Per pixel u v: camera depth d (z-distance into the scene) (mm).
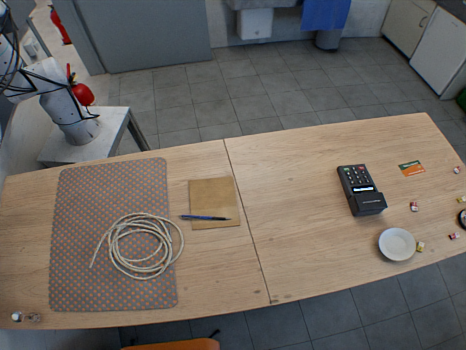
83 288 708
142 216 818
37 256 757
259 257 759
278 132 990
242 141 972
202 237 793
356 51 2851
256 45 2902
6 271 726
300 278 724
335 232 791
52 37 3253
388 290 1566
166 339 1448
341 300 1552
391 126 1001
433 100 2444
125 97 2504
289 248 771
